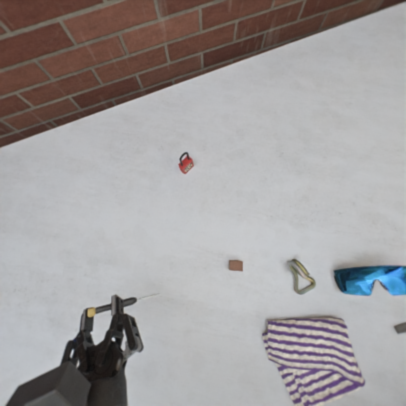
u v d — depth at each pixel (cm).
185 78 86.3
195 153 60.8
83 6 53.5
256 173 58.6
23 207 58.9
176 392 47.1
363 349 47.7
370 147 59.1
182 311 51.0
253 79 66.0
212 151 60.7
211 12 65.7
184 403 46.5
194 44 73.7
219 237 54.8
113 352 31.0
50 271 54.4
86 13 55.0
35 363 49.5
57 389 20.7
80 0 52.2
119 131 63.5
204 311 50.8
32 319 51.8
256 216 55.7
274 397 46.2
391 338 48.0
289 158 59.3
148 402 46.8
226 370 47.7
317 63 66.5
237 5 66.5
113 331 32.9
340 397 44.0
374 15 70.2
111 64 70.0
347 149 59.2
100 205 58.1
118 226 56.5
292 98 63.8
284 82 65.3
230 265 50.1
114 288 52.8
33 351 50.1
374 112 61.7
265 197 56.9
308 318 48.3
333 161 58.6
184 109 64.4
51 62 63.0
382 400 45.3
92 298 52.5
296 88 64.6
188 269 53.2
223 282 52.2
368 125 60.7
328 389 44.3
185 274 53.0
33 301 52.8
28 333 51.1
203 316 50.5
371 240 53.2
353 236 53.6
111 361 30.2
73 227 57.0
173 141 62.0
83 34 59.2
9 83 64.3
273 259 53.0
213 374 47.6
